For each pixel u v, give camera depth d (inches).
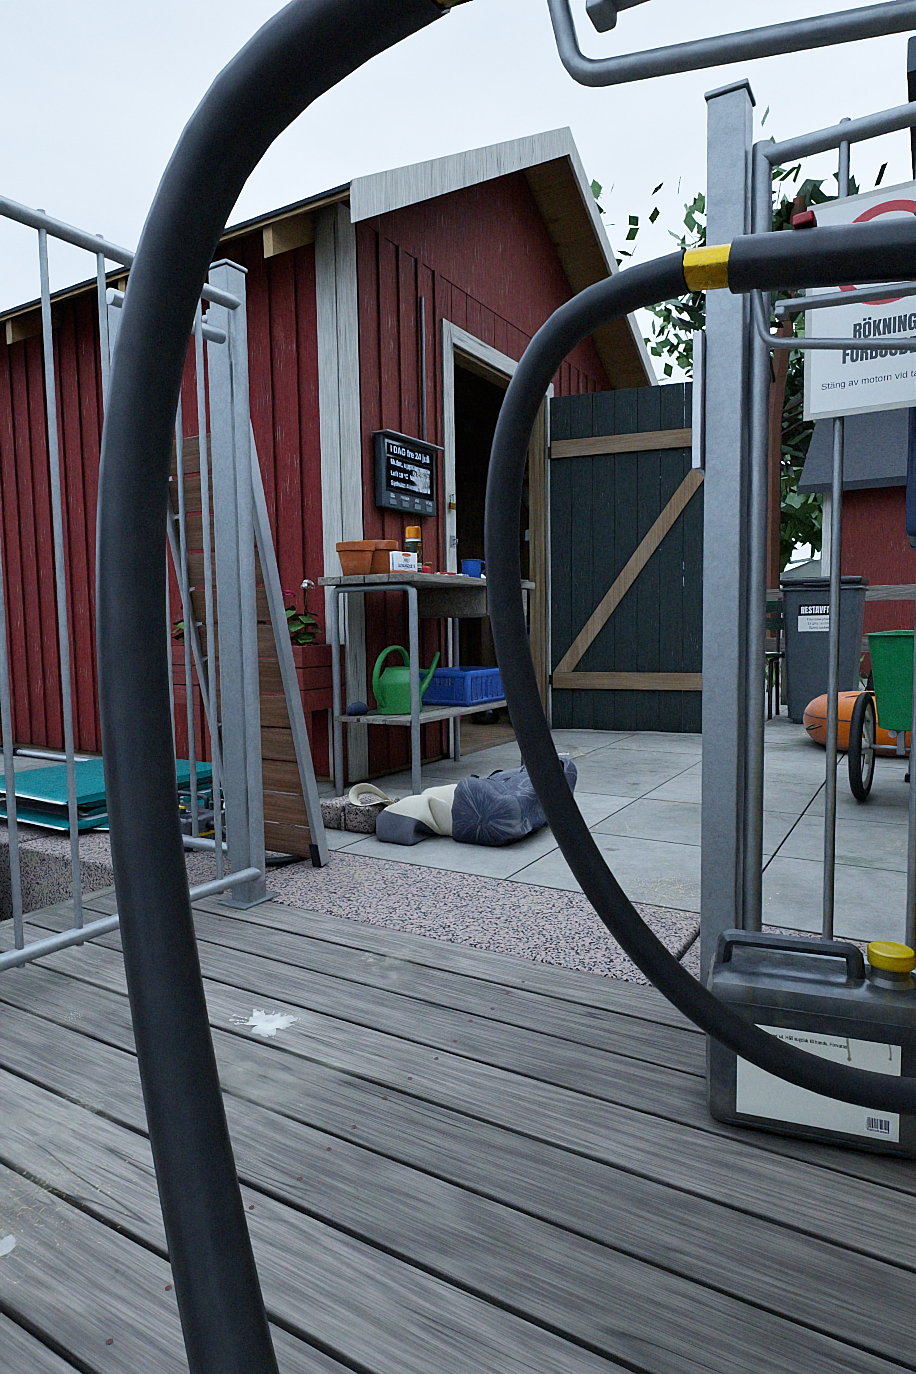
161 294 14.61
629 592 186.22
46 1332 30.32
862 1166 38.77
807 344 22.13
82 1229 35.39
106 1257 33.80
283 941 67.55
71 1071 48.06
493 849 94.15
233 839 76.65
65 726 58.73
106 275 136.69
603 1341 29.51
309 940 67.69
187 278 14.75
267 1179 38.42
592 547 188.47
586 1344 29.62
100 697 14.98
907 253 20.29
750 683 51.87
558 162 175.78
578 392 209.77
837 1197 36.71
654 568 183.80
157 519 15.27
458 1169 39.00
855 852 90.74
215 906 76.12
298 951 65.43
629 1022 53.06
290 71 13.22
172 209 14.26
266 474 137.08
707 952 53.99
